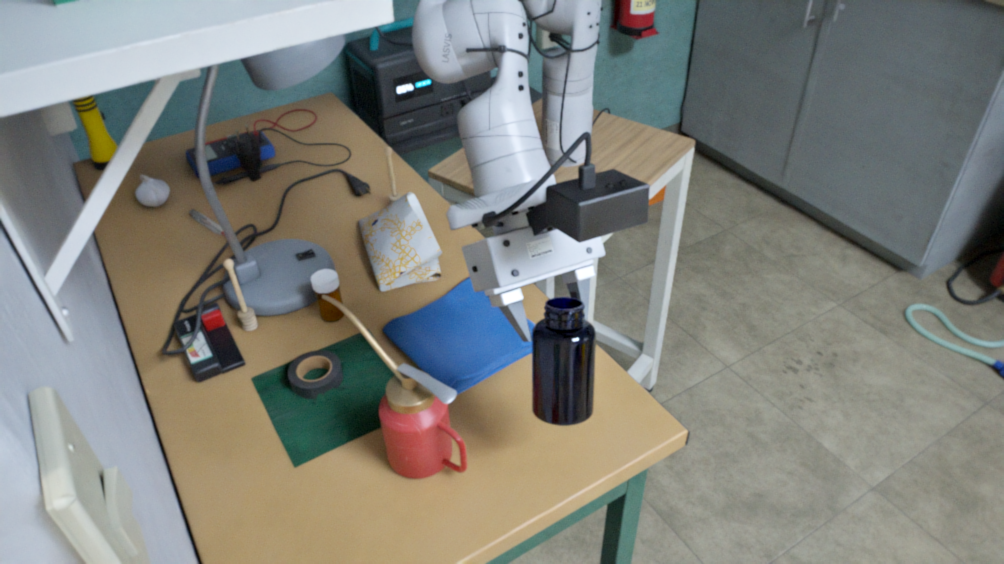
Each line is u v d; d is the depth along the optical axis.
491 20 0.625
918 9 1.880
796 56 2.257
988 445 1.737
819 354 1.986
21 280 0.411
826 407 1.843
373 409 0.832
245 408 0.839
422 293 0.990
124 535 0.317
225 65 1.795
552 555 1.551
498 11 0.624
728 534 1.577
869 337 2.033
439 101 1.918
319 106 1.440
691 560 1.533
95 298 0.783
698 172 2.732
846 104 2.166
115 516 0.318
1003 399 1.846
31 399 0.310
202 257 1.065
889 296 2.165
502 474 0.761
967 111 1.867
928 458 1.714
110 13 0.355
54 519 0.272
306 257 1.010
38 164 0.752
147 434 0.742
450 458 0.774
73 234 0.440
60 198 0.842
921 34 1.898
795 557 1.531
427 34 0.638
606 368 0.874
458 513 0.726
